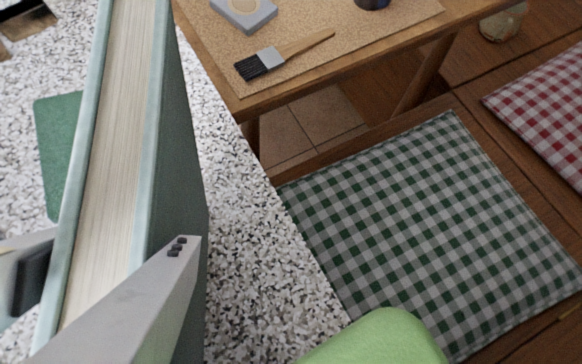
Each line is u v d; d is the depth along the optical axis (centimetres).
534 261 77.7
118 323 6.6
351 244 75.4
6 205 32.7
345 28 66.2
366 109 136.7
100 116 13.3
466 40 104.9
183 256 10.9
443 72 99.9
